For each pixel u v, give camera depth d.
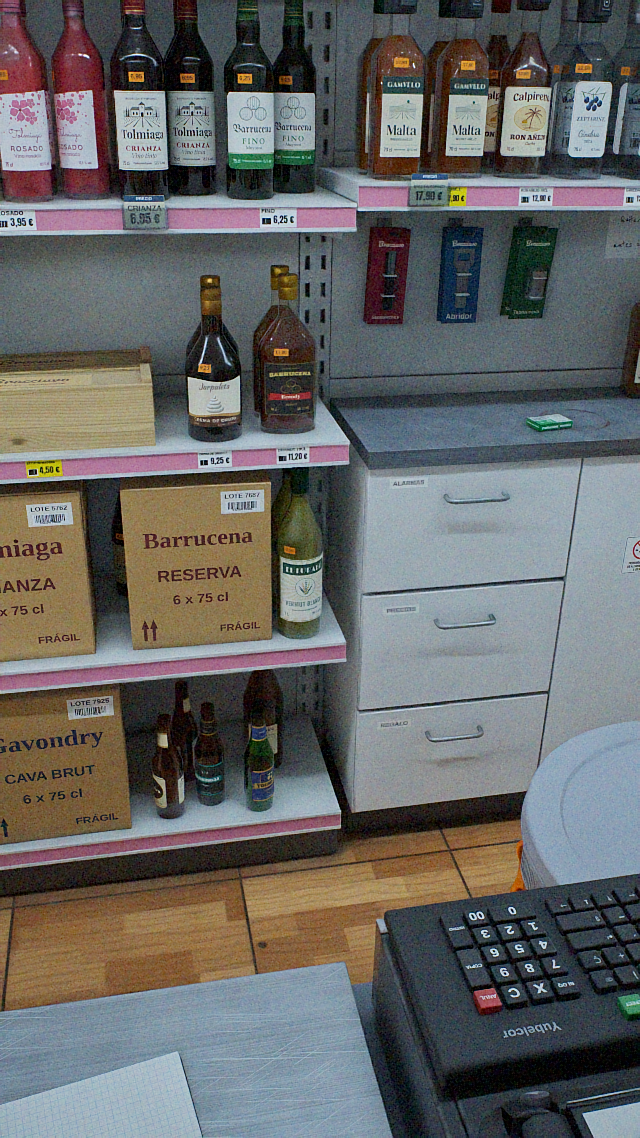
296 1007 0.768
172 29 1.598
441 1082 0.619
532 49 1.487
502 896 0.760
